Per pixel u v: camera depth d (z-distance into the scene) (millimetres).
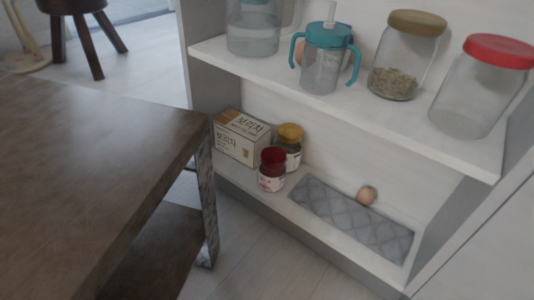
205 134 470
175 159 383
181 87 1375
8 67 1376
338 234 640
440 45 470
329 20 422
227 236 782
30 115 433
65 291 246
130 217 307
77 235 287
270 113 801
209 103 742
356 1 516
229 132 752
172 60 1596
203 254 730
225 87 767
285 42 649
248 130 738
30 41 1394
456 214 468
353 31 547
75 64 1497
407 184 643
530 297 401
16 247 273
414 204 658
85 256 271
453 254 451
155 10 2280
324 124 703
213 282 685
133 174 354
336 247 623
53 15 1221
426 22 404
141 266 543
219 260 728
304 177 741
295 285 691
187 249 576
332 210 669
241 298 661
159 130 423
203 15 599
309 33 424
